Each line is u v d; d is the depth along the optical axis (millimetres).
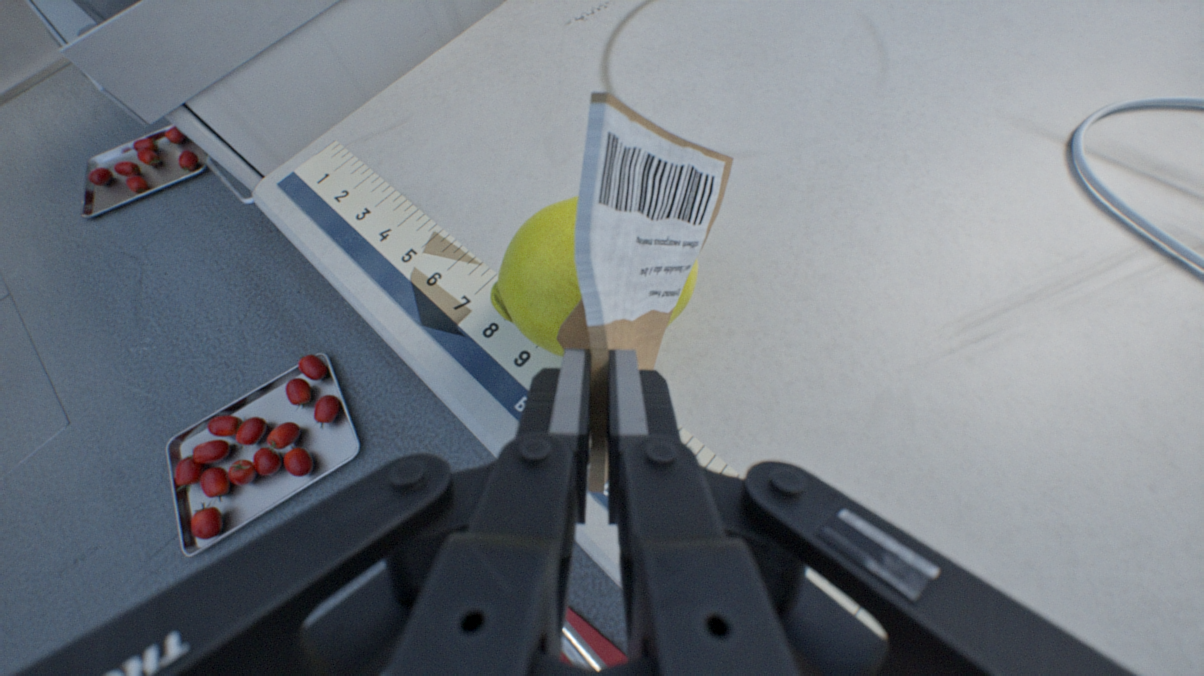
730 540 52
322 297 1301
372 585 72
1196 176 235
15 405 1263
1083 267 221
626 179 110
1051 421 194
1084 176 240
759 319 229
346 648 63
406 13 378
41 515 1117
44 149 1748
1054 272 222
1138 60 272
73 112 1831
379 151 310
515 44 343
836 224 247
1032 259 226
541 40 342
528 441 73
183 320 1322
